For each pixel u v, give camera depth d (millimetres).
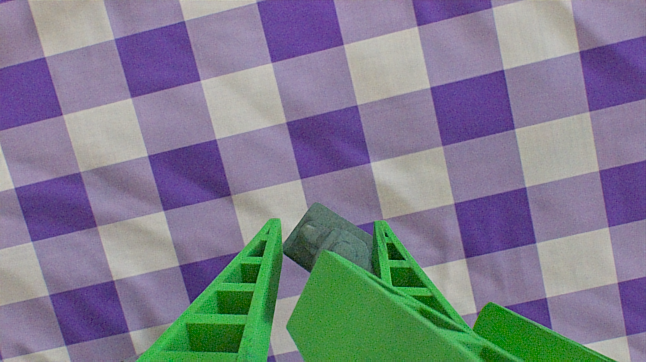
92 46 234
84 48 235
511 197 238
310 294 98
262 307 129
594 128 232
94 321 254
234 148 239
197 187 242
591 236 240
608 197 237
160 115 238
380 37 230
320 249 134
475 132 234
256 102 236
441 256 243
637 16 225
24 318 255
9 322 255
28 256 250
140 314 253
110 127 240
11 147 242
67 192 245
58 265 250
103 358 257
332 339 85
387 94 233
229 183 242
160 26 232
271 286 146
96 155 242
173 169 241
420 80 232
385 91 233
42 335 256
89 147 241
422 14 228
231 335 123
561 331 247
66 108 239
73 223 247
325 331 88
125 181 243
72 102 238
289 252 177
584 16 226
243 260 145
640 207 237
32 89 238
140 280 250
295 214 243
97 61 235
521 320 144
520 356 141
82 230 247
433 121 234
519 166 236
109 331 254
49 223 247
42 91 238
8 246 250
